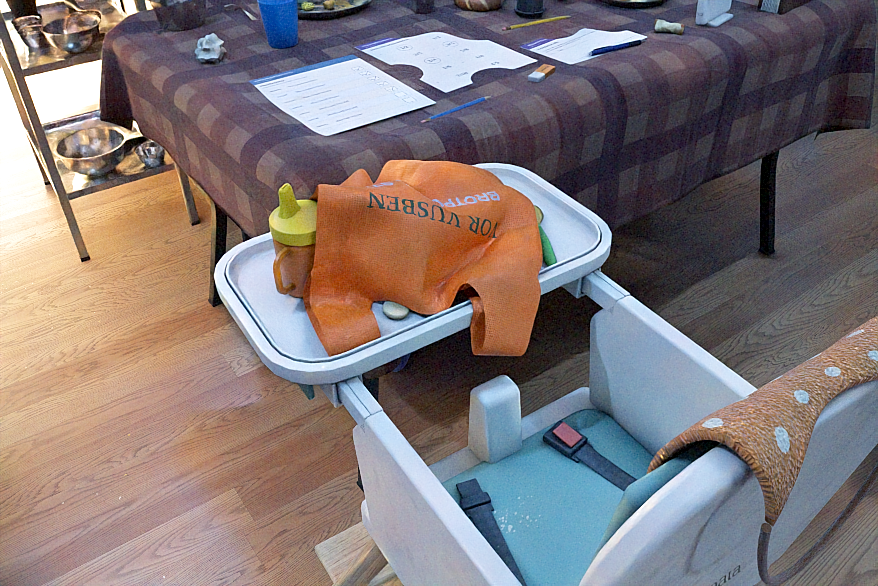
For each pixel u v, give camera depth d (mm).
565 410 1004
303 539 1491
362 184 992
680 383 844
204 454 1660
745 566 708
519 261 872
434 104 1270
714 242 2257
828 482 650
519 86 1314
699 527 460
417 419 1731
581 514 855
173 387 1820
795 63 1570
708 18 1522
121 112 1627
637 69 1347
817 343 1907
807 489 608
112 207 2460
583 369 1849
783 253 2209
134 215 2420
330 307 860
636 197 1471
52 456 1659
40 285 2141
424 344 826
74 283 2146
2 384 1835
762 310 2010
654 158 1441
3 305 2074
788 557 1442
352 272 859
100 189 2166
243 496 1572
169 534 1502
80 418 1746
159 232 2342
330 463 1636
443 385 1814
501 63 1401
